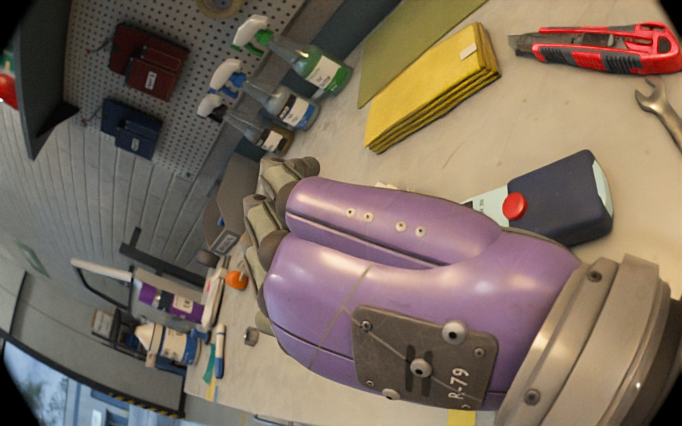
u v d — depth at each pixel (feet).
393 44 1.792
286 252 0.346
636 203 0.480
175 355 2.650
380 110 1.406
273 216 0.431
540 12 0.879
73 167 3.927
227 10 1.992
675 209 0.390
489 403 0.257
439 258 0.266
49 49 1.923
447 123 1.130
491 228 0.267
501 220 0.686
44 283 12.200
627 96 0.545
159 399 13.801
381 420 0.819
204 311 2.803
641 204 0.468
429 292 0.263
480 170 0.918
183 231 5.139
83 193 4.498
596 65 0.621
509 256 0.244
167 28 2.245
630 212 0.488
